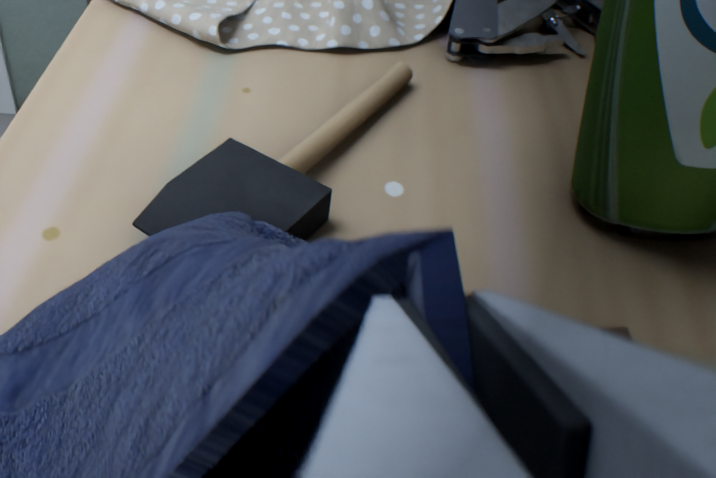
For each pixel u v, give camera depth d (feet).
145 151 1.106
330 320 0.254
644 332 0.697
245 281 0.427
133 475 0.387
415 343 0.169
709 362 0.639
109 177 1.074
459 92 1.094
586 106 0.780
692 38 0.605
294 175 0.936
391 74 1.097
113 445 0.476
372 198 0.953
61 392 0.653
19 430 0.671
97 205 1.033
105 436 0.510
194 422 0.328
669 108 0.664
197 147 1.094
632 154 0.729
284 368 0.272
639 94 0.686
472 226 0.881
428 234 0.223
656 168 0.716
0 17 5.059
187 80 1.231
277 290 0.313
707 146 0.660
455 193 0.931
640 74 0.674
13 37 5.129
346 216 0.937
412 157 1.000
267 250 0.482
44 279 0.943
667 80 0.650
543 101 1.042
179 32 1.354
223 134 1.108
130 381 0.525
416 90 1.115
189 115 1.157
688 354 0.656
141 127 1.152
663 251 0.774
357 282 0.240
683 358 0.655
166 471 0.330
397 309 0.207
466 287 0.811
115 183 1.062
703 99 0.631
